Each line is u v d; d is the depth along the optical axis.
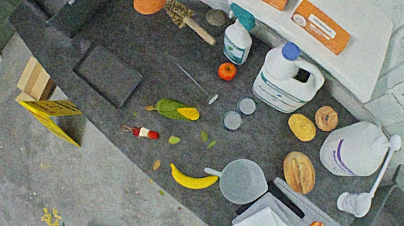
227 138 0.807
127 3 0.942
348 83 0.370
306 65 0.571
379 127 0.572
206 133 0.808
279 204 0.724
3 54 1.955
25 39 0.936
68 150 1.710
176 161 0.795
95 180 1.655
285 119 0.815
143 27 0.911
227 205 0.758
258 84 0.741
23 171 1.673
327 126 0.775
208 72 0.860
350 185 0.750
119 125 0.827
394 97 0.564
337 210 0.732
